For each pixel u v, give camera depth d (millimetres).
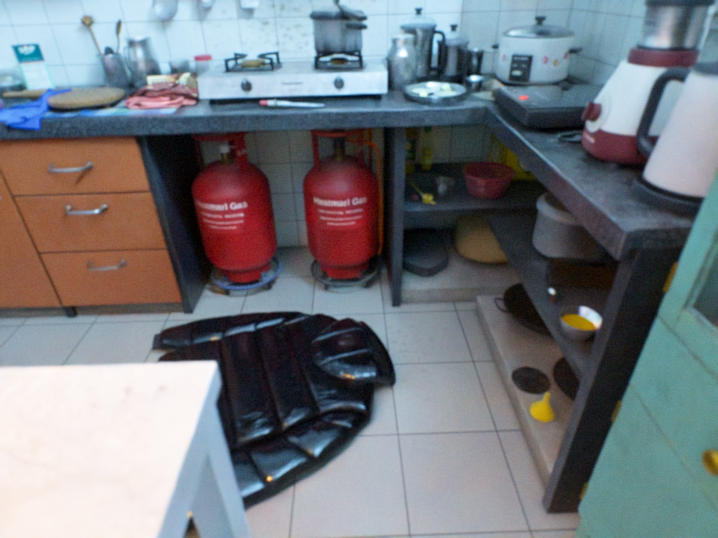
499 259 2022
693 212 764
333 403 1414
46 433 449
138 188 1604
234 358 1586
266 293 2043
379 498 1222
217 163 1824
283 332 1705
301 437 1314
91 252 1735
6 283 1801
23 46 1716
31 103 1560
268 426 1342
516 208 1736
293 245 2394
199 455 493
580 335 1074
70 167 1558
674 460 710
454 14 1845
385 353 1604
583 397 961
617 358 889
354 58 1923
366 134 2094
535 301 1251
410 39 1626
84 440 441
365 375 1480
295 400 1420
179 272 1818
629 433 826
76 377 513
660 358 735
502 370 1557
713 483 633
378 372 1489
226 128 1479
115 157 1543
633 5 1447
